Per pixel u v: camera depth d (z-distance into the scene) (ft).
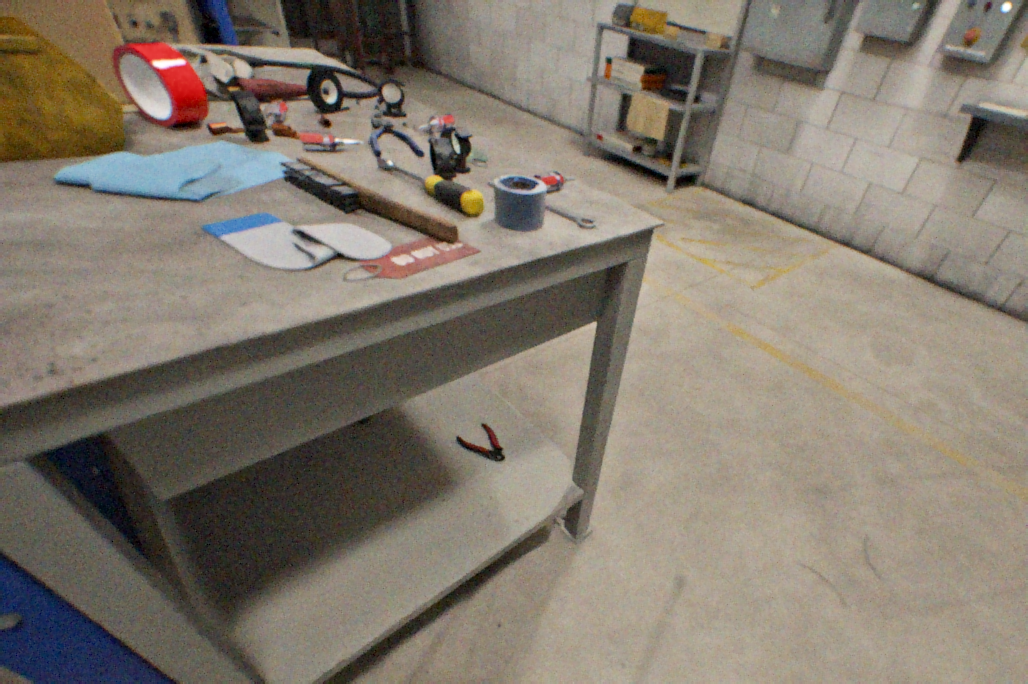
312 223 1.914
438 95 16.079
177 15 6.192
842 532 4.794
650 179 12.529
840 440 5.834
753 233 10.643
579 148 13.757
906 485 5.415
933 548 4.805
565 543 4.272
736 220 11.120
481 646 3.547
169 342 1.297
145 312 1.374
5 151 1.922
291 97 3.095
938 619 4.231
